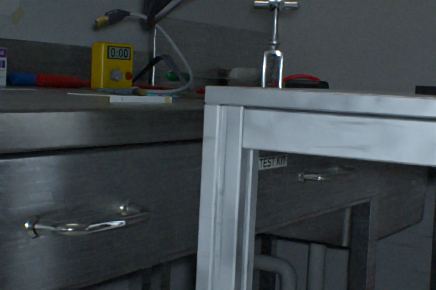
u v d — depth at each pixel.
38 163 0.685
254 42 2.164
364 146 0.663
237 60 2.093
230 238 0.725
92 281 0.791
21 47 1.432
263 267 1.981
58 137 0.679
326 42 2.255
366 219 1.459
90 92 1.216
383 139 0.655
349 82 2.225
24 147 0.647
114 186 0.776
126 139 0.760
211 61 1.983
